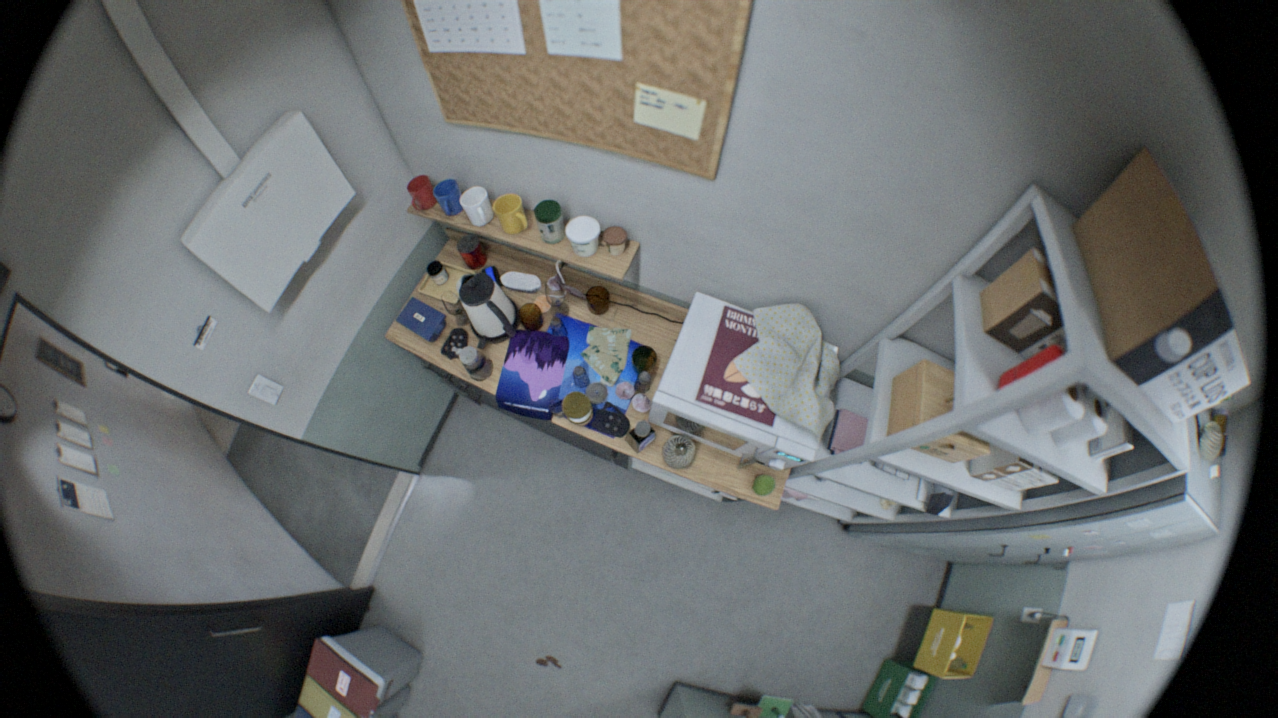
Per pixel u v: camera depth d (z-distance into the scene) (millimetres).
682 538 1784
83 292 241
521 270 1419
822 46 419
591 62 596
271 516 1732
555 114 743
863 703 1267
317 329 1028
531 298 1369
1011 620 878
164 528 779
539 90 694
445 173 1113
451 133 927
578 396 1102
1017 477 607
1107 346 240
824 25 388
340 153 866
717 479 1108
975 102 346
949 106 381
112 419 874
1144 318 171
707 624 1591
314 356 1044
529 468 1941
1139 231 174
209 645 530
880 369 853
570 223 1002
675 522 1819
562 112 732
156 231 409
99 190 224
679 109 627
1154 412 191
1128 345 199
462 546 1764
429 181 1084
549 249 1063
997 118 339
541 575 1713
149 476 924
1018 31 211
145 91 241
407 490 1874
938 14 276
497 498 1874
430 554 1737
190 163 438
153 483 920
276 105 595
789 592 1633
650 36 512
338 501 1827
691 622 1600
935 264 648
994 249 497
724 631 1569
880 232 667
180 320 535
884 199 598
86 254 232
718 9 427
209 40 325
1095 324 257
